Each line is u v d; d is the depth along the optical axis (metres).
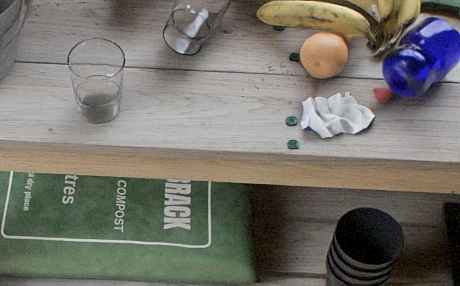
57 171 1.438
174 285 1.949
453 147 1.349
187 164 1.405
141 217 1.887
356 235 1.861
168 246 1.858
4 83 1.403
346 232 1.842
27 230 1.870
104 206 1.895
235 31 1.461
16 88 1.399
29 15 1.475
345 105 1.362
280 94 1.397
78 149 1.359
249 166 1.401
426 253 1.994
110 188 1.917
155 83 1.406
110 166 1.420
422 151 1.345
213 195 1.916
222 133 1.359
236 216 1.898
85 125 1.364
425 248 2.000
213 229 1.871
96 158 1.405
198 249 1.856
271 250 1.994
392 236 1.806
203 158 1.360
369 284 1.801
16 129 1.359
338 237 1.825
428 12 1.486
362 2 1.465
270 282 1.954
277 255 1.988
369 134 1.360
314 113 1.359
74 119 1.369
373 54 1.440
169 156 1.361
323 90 1.402
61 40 1.449
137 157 1.398
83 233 1.869
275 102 1.389
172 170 1.420
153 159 1.400
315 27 1.395
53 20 1.470
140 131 1.359
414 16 1.414
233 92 1.398
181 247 1.859
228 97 1.393
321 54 1.363
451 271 1.912
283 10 1.408
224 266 1.858
